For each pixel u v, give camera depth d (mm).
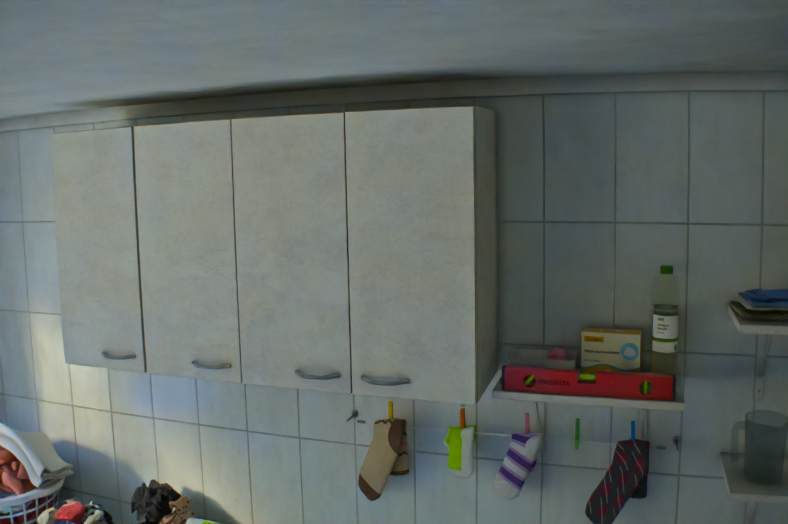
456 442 2123
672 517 2014
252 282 2031
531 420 2125
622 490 1976
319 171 1926
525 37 1266
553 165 2024
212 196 2044
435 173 1821
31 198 2683
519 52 1469
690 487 1988
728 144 1860
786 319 1687
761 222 1853
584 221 2013
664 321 1882
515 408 2137
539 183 2043
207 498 2550
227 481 2512
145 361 2199
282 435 2416
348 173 1899
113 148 2145
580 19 1084
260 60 1476
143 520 2666
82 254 2231
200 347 2114
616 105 1948
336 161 1906
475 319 1830
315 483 2393
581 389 1824
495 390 1897
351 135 1884
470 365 1845
